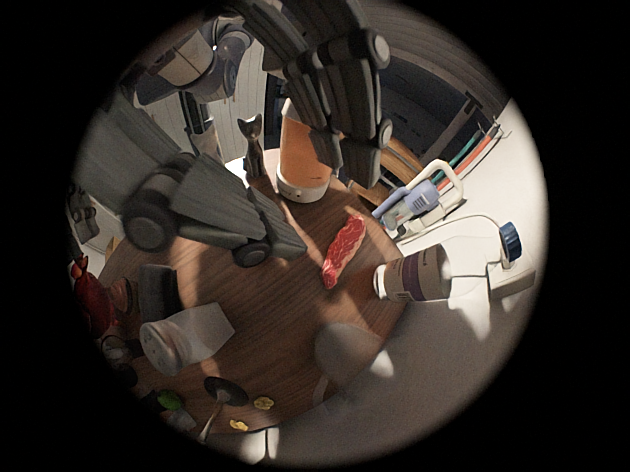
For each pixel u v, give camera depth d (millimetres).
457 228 151
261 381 59
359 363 90
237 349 78
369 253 181
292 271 143
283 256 54
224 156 933
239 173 198
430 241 242
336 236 172
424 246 256
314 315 122
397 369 55
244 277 125
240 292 115
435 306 97
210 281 109
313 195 177
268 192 191
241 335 90
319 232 178
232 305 105
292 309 121
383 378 55
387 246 198
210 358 57
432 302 109
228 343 79
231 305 105
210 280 110
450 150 1167
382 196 1023
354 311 132
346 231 178
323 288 141
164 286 61
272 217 52
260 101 669
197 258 116
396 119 1916
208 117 284
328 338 109
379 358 96
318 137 56
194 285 99
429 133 1423
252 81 445
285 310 118
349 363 90
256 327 100
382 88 1481
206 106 231
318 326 116
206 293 101
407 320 127
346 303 136
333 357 95
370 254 181
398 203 1683
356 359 94
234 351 75
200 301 93
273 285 130
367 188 59
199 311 61
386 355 93
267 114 856
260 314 109
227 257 130
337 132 51
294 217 180
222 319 85
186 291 90
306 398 50
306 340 104
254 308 111
